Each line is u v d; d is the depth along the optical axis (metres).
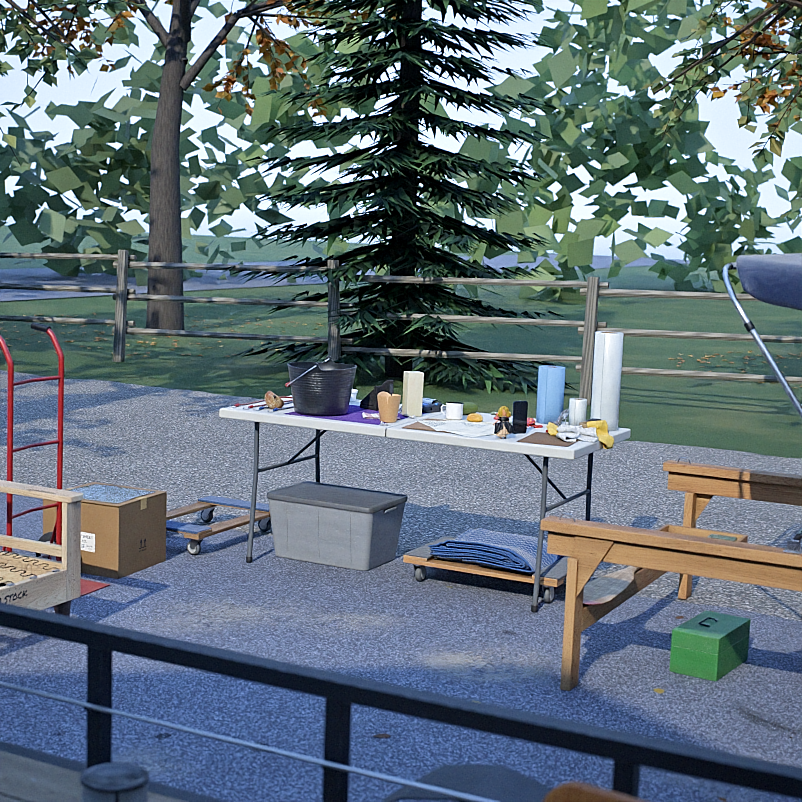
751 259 4.945
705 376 12.896
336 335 14.219
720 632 5.439
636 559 5.066
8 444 6.042
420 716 2.737
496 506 8.467
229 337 14.833
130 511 6.549
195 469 9.260
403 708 2.752
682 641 5.436
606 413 6.582
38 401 12.033
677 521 8.240
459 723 2.699
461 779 2.901
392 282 14.040
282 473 9.241
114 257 15.290
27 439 10.141
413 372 6.793
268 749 2.892
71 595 5.632
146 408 11.875
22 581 5.389
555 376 6.710
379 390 6.947
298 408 6.732
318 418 6.639
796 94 9.858
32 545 5.660
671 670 5.472
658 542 4.995
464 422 6.630
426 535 7.641
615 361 6.556
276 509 6.976
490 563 6.437
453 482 9.164
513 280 13.536
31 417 11.152
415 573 6.646
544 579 6.316
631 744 2.544
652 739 2.565
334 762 2.843
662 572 6.144
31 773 3.124
